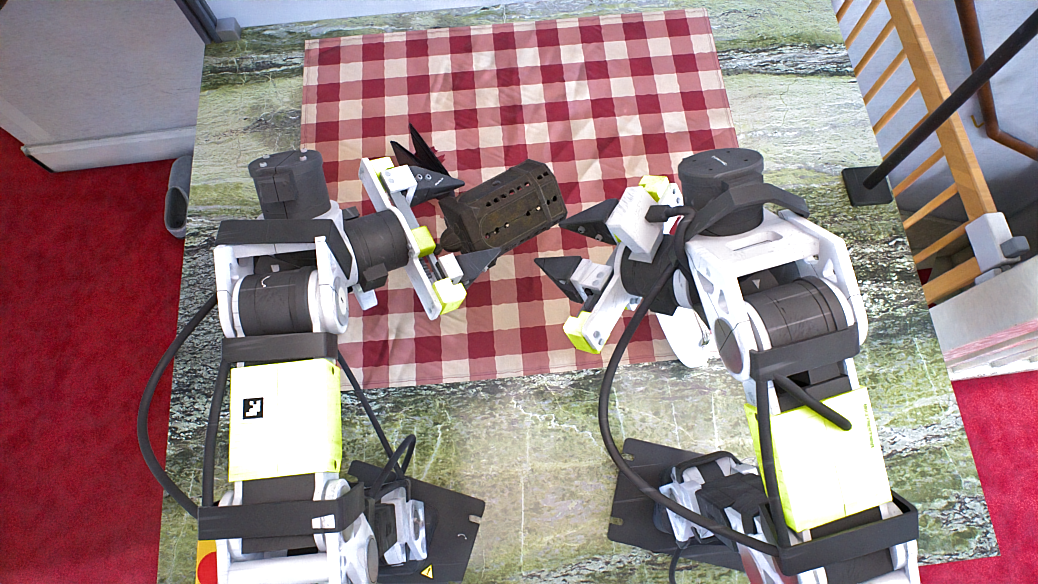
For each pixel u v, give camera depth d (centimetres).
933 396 83.0
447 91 99.3
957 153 105.0
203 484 40.5
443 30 103.3
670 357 85.1
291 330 44.4
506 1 104.5
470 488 79.9
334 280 45.6
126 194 191.6
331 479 43.1
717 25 103.1
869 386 83.5
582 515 78.7
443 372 84.7
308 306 44.0
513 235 62.8
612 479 80.1
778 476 39.2
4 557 157.8
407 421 82.8
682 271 45.0
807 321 37.3
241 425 42.1
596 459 80.9
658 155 95.1
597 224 54.9
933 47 187.7
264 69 101.3
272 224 45.2
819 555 37.8
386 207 56.9
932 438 81.2
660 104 98.1
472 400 83.6
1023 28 60.7
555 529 78.2
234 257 46.1
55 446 167.0
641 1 104.9
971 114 228.3
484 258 59.9
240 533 39.5
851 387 38.9
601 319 49.7
